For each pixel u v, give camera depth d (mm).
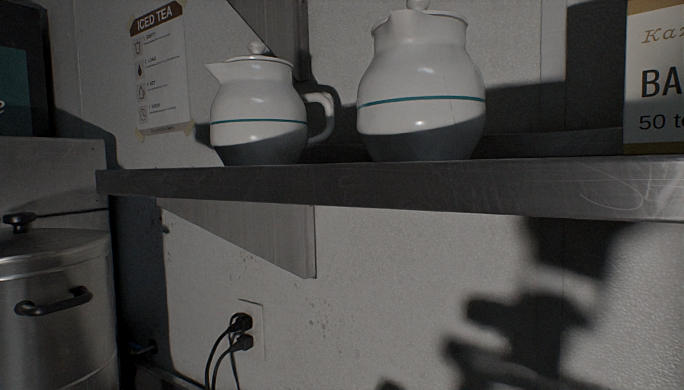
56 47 1184
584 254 446
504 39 476
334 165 267
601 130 418
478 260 515
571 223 451
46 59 1232
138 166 974
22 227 618
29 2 1271
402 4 546
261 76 454
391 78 324
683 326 402
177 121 864
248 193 316
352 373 648
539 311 475
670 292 405
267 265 741
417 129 320
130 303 1053
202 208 498
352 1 591
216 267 830
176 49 845
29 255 537
